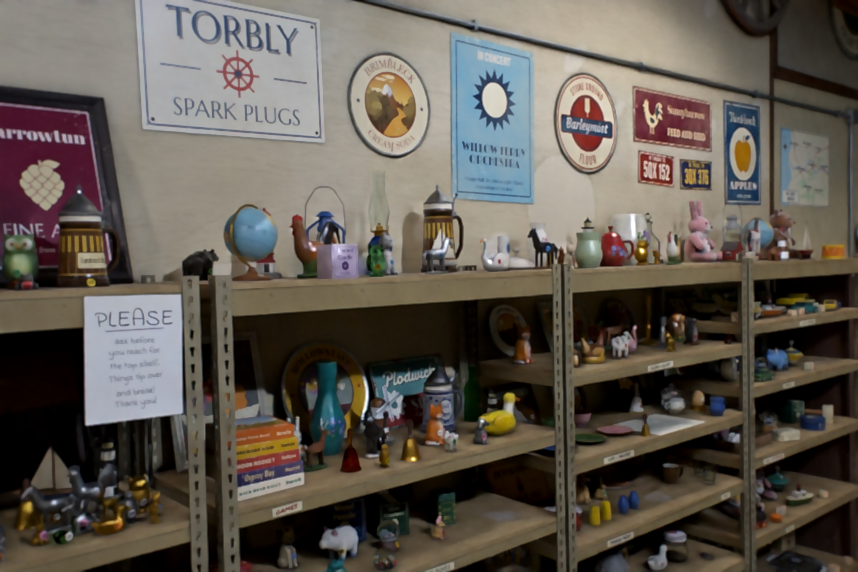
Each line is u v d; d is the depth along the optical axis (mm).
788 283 4555
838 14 5070
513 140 3128
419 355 2830
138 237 2161
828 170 5039
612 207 3568
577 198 3403
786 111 4658
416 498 2831
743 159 4330
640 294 3722
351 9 2613
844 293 4324
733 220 3979
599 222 3507
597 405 3518
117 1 2116
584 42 3416
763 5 4452
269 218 2008
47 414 1966
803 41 4784
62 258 1723
